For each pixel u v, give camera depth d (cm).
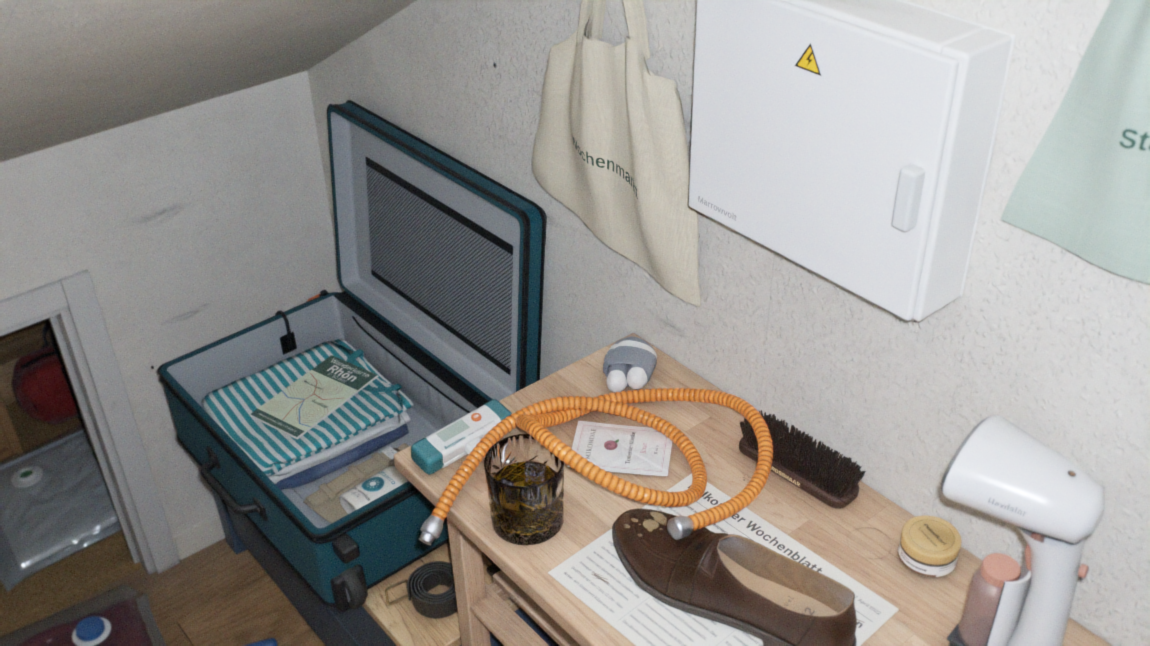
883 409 126.6
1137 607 109.2
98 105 160.7
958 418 118.3
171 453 230.6
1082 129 92.1
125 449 221.6
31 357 275.9
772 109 110.7
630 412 140.8
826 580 111.6
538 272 169.6
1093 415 104.9
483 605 156.6
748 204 118.7
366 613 184.7
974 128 98.6
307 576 173.9
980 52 93.7
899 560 122.6
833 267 112.4
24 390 270.1
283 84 210.6
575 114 143.0
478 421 138.7
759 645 113.4
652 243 140.9
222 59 160.1
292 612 231.4
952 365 116.2
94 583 239.3
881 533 125.9
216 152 207.8
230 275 221.3
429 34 172.6
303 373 205.3
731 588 112.4
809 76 105.4
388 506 169.3
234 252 219.6
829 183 108.5
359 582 168.9
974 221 106.3
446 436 136.4
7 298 193.8
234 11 127.4
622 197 144.2
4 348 288.6
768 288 134.0
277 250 225.8
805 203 112.1
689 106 132.7
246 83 198.4
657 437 139.1
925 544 119.8
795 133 109.5
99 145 193.0
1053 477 95.3
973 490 97.3
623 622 116.2
